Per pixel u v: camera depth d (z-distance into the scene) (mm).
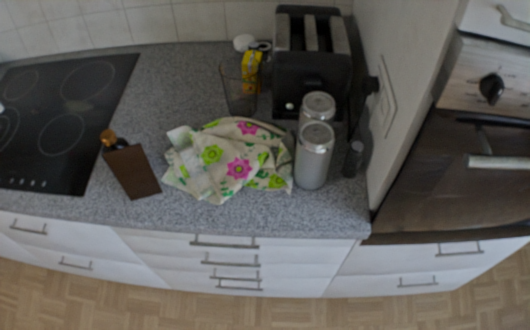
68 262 1231
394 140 575
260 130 805
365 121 789
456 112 415
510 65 336
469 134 449
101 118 866
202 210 722
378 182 667
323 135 636
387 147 615
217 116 867
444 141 466
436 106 410
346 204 728
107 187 752
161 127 850
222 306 1447
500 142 458
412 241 785
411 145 553
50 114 883
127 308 1423
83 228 873
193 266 1065
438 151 487
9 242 1139
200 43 1043
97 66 995
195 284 1272
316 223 705
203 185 751
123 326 1371
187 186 752
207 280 1204
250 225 703
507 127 428
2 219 913
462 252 833
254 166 757
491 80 351
